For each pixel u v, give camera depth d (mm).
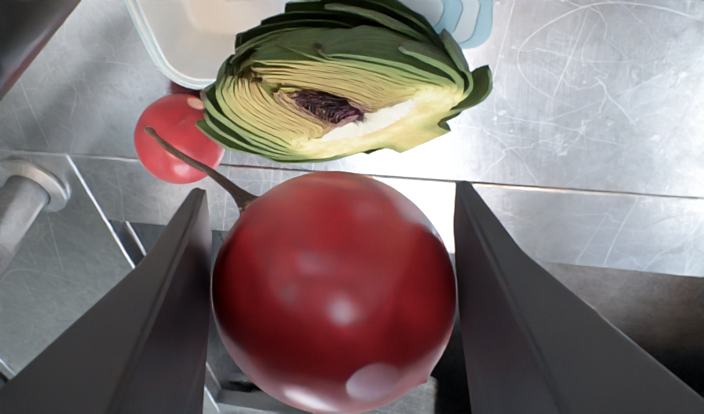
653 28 324
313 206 139
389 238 137
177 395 126
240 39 252
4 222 493
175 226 136
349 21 271
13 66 249
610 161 389
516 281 119
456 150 409
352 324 132
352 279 132
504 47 350
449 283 146
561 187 413
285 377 138
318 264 133
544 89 363
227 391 782
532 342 106
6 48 242
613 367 101
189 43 345
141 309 114
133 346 107
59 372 102
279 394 144
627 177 395
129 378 101
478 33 291
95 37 407
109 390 99
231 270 142
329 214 138
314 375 135
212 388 766
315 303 132
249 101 252
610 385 98
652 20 321
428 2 284
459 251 149
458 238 149
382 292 133
